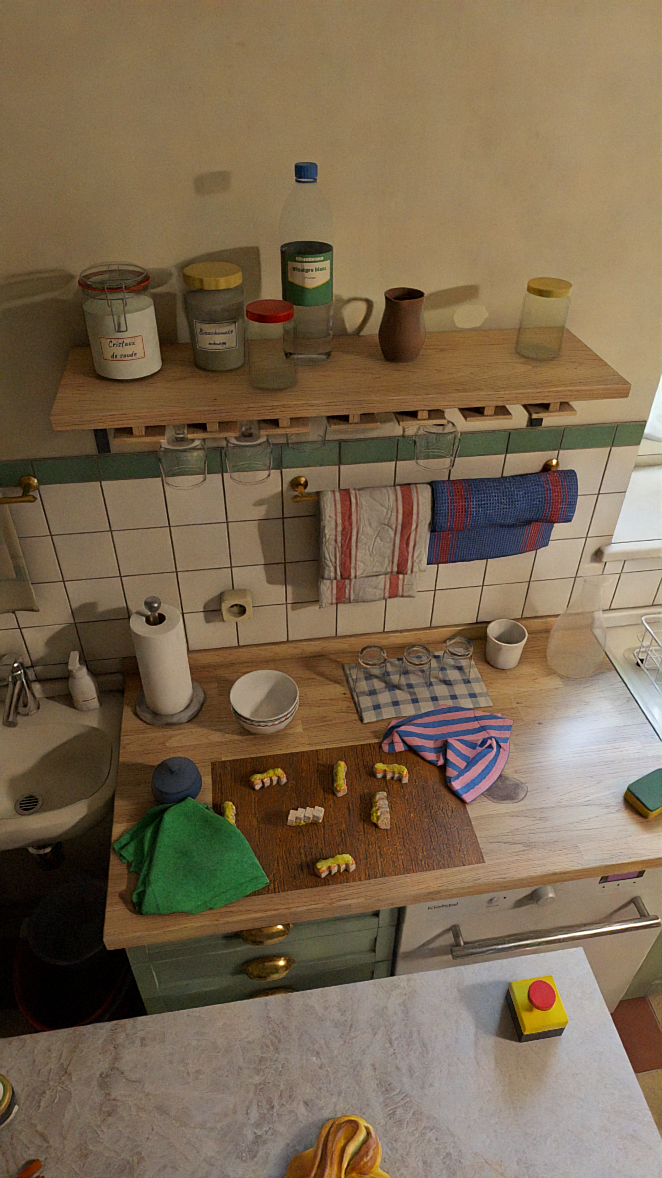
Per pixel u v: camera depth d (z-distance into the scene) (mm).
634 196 1213
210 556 1511
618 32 1068
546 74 1086
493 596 1707
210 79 1025
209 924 1224
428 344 1248
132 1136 1020
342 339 1260
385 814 1366
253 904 1249
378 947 1459
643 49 1086
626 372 1412
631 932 1578
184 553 1496
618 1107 1055
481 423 1430
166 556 1493
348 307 1251
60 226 1106
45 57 981
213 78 1025
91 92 1013
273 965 1406
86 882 1929
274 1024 1134
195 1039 1116
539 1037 1116
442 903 1356
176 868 1273
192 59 1008
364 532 1421
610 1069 1093
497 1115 1045
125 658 1643
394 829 1366
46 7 950
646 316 1348
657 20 1066
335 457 1415
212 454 1369
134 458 1349
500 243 1225
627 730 1561
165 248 1148
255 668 1688
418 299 1120
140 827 1353
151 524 1441
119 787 1429
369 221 1172
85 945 1929
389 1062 1095
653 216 1238
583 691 1647
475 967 1205
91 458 1336
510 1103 1057
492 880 1290
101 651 1620
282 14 993
